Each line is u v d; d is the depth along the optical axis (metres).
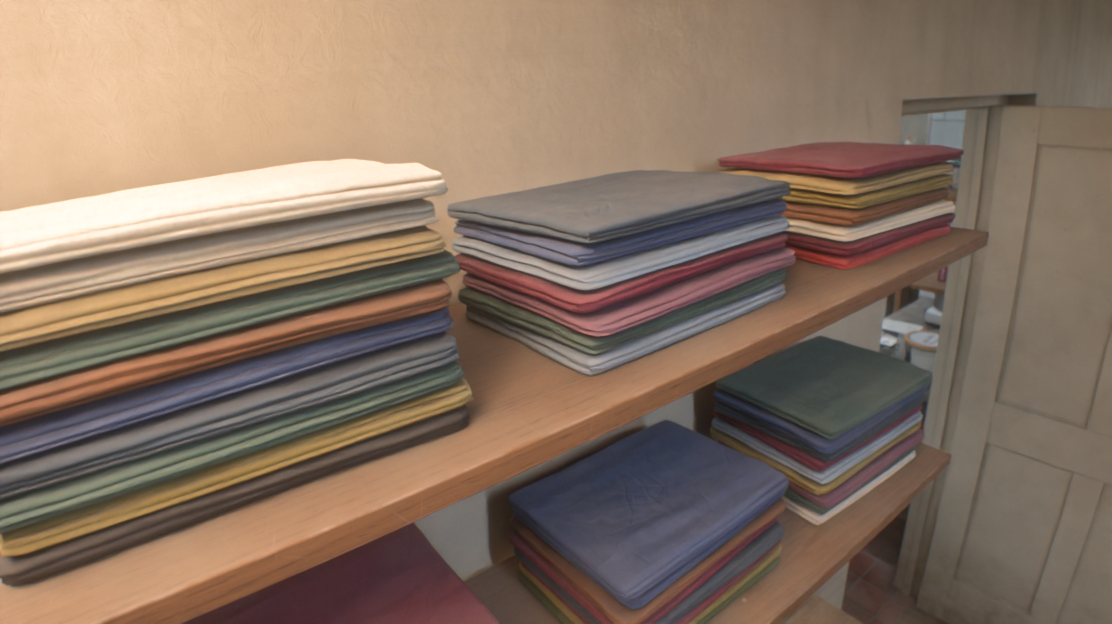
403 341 0.356
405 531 0.582
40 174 0.415
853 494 0.816
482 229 0.532
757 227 0.541
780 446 0.810
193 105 0.468
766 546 0.677
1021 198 1.714
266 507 0.321
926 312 2.982
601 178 0.646
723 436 0.898
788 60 0.906
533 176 0.680
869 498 0.824
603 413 0.403
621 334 0.454
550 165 0.690
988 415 1.949
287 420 0.319
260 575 0.285
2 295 0.236
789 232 0.710
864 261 0.674
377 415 0.356
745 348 0.485
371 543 0.568
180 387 0.290
